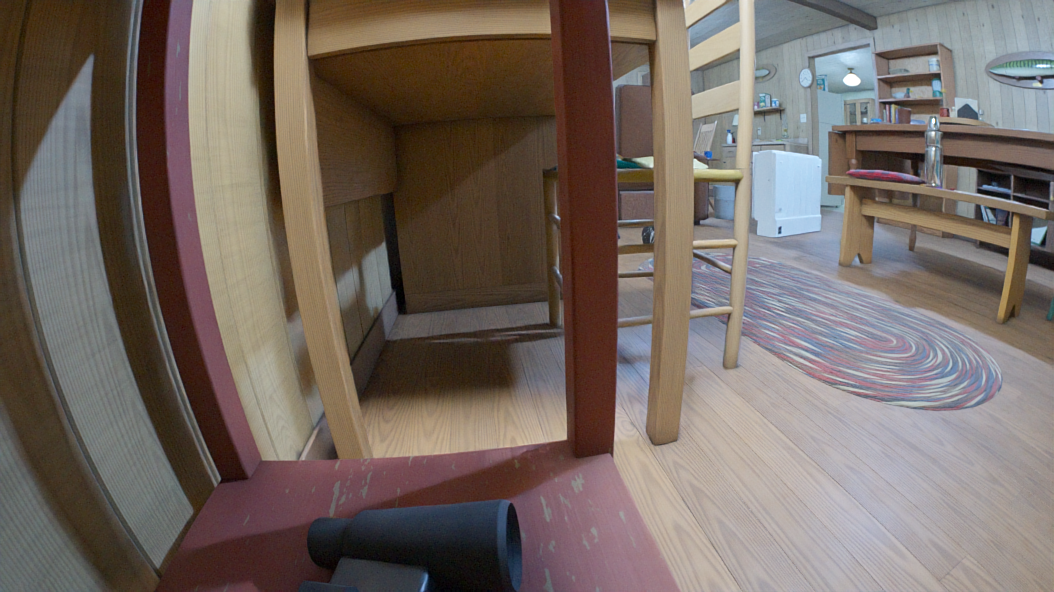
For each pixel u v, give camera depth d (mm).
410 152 1289
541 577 226
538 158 1359
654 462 642
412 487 310
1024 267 901
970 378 679
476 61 610
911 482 466
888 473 502
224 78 375
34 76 108
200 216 354
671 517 521
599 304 305
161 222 234
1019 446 423
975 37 1936
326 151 614
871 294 1349
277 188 552
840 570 368
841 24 3582
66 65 137
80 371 177
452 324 1320
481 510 215
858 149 1854
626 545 246
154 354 269
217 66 355
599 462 334
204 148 353
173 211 235
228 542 228
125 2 178
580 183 278
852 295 1353
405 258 1383
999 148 975
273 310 526
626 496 292
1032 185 1785
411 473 327
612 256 296
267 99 499
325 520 225
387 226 1406
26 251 129
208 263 370
